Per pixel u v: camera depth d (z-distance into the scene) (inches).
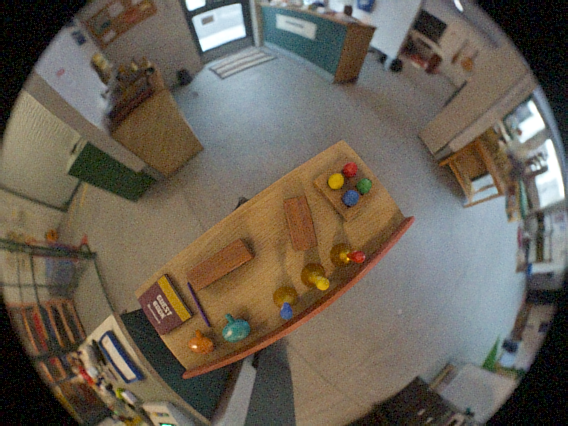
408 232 50.84
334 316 45.94
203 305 15.75
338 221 17.51
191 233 51.09
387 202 17.92
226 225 17.46
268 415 18.13
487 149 28.57
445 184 54.92
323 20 35.09
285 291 15.33
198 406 12.60
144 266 48.56
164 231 51.18
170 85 65.37
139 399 9.41
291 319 15.38
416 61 83.18
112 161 32.34
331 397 38.16
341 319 45.66
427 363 38.06
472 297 43.16
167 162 49.20
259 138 57.67
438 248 49.35
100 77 19.15
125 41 21.33
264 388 26.42
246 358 34.66
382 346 42.67
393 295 46.64
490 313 38.06
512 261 43.39
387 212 17.69
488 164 29.57
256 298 16.00
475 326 38.41
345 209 16.95
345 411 35.32
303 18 39.27
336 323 45.42
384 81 68.07
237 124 59.21
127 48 25.77
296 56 65.27
